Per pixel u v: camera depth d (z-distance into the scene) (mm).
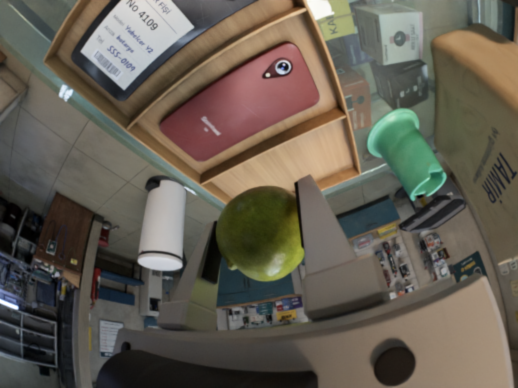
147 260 1271
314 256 54
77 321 1213
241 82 165
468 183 199
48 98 755
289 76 165
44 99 744
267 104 188
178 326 63
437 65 146
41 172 1207
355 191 2197
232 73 157
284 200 81
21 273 1255
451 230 1962
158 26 108
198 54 144
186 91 172
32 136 901
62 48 93
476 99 113
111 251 2816
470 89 115
